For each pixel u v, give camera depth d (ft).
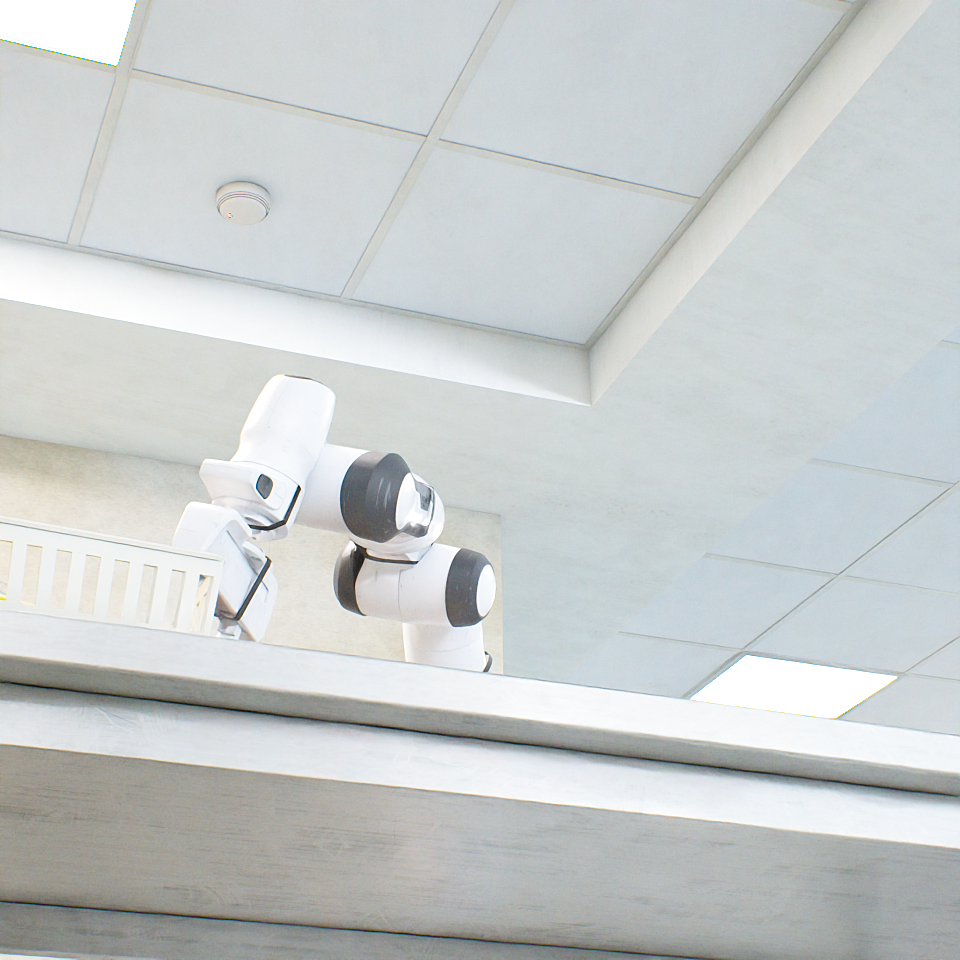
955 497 16.181
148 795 5.361
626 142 11.752
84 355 13.042
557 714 4.890
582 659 18.135
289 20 10.734
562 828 5.681
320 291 13.231
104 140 11.683
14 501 13.837
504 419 13.893
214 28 10.791
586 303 13.397
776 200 11.485
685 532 15.634
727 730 5.055
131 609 4.705
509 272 13.036
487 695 4.841
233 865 6.008
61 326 12.706
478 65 11.074
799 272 12.189
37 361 13.110
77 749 4.552
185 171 11.986
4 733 4.506
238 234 12.607
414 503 6.750
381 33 10.837
